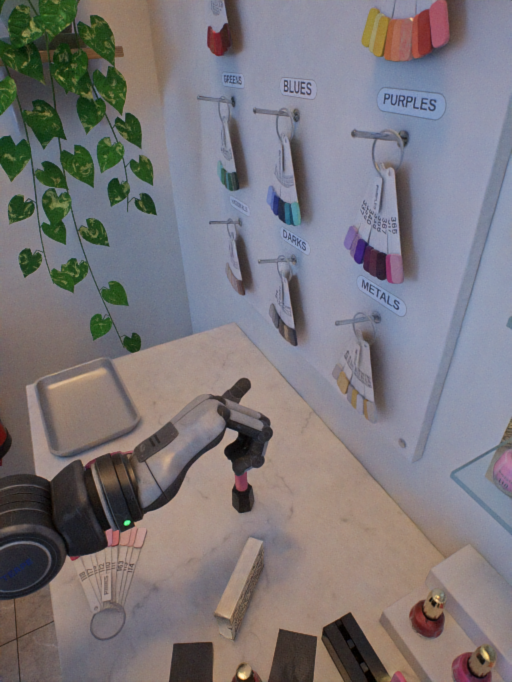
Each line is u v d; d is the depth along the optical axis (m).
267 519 0.613
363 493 0.642
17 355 1.225
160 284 1.322
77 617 0.513
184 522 0.613
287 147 0.536
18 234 1.066
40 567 0.309
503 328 0.383
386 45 0.358
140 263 1.257
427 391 0.472
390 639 0.483
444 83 0.343
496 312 0.385
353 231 0.479
